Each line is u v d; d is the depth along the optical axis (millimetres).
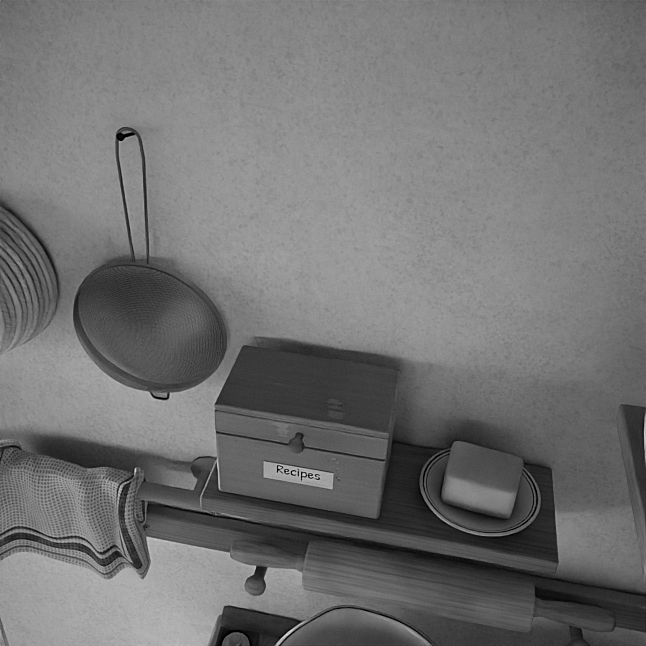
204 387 872
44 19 667
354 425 703
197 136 701
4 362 912
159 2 640
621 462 815
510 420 813
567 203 669
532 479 794
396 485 802
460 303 745
